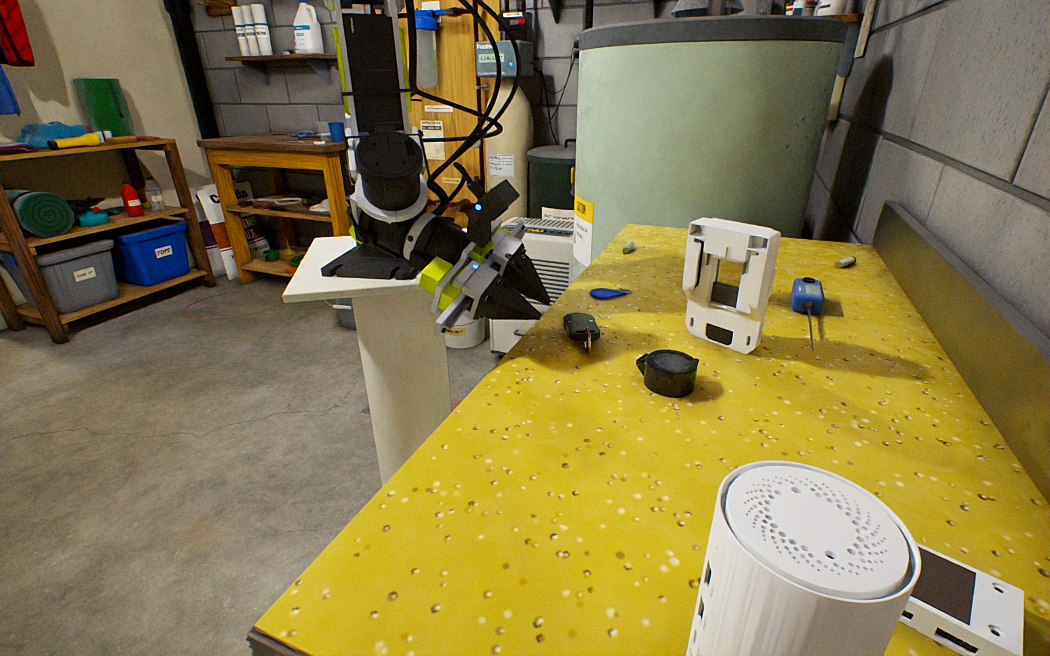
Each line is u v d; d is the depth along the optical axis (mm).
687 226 1061
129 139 2612
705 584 200
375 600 277
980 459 374
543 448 390
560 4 2283
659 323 590
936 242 614
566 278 1948
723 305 526
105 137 2650
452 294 508
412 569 294
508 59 2157
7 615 1188
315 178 3219
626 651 251
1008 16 553
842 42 1004
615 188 1114
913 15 939
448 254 534
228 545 1362
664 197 1054
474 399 452
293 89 3020
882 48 1119
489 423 420
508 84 2273
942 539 309
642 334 565
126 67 2901
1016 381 390
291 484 1568
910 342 541
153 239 2787
